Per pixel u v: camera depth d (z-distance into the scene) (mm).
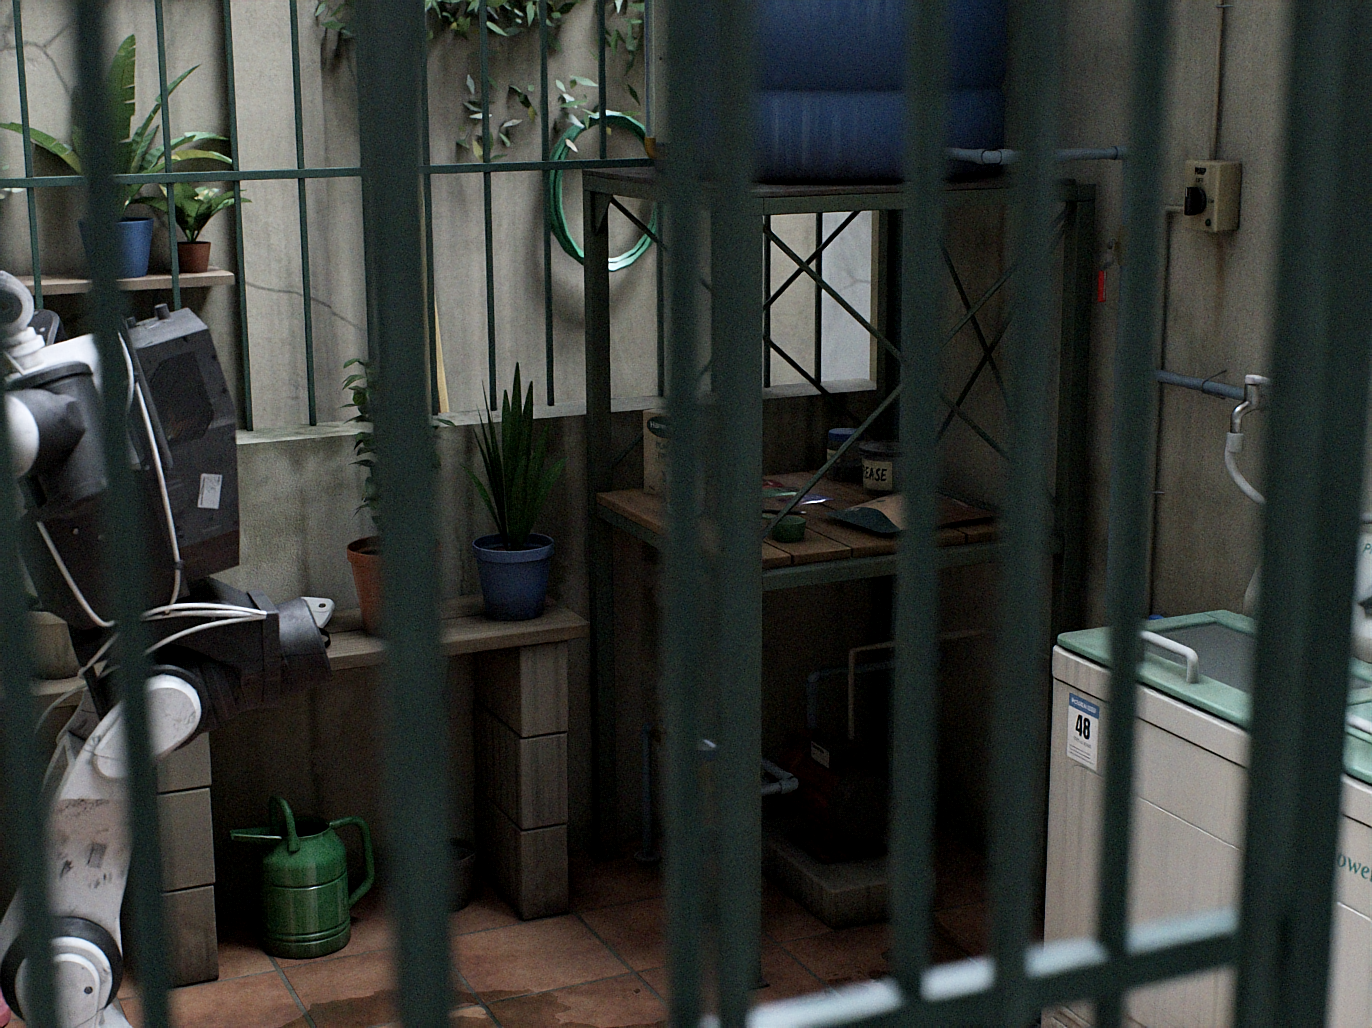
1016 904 660
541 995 3766
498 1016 3686
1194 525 3642
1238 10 3403
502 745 4099
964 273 4242
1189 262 3582
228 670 2495
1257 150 3395
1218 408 3550
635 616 4383
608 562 4252
